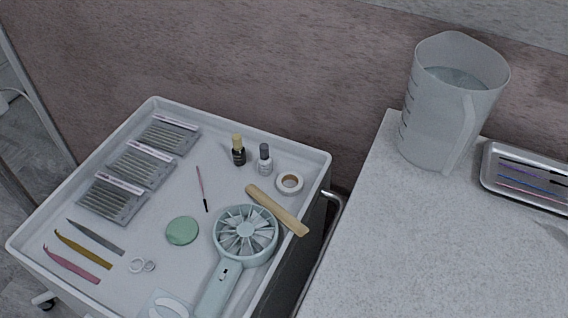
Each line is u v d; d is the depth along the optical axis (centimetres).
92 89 100.2
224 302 49.0
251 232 54.4
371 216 46.8
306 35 60.1
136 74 86.8
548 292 39.5
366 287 40.8
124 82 91.2
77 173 62.2
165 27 72.3
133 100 94.9
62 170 168.9
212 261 54.8
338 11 54.8
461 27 48.4
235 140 62.2
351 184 80.5
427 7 48.8
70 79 101.9
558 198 47.9
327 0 54.3
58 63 99.0
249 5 60.7
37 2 84.4
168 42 74.8
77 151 135.1
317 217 69.1
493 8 45.0
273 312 60.0
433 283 40.9
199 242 56.9
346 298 40.0
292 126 76.1
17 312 124.8
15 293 129.5
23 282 132.5
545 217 46.2
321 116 70.9
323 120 71.3
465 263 42.4
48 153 175.9
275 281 54.0
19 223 149.7
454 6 47.1
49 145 179.4
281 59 65.7
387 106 62.7
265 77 70.2
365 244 44.3
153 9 70.3
